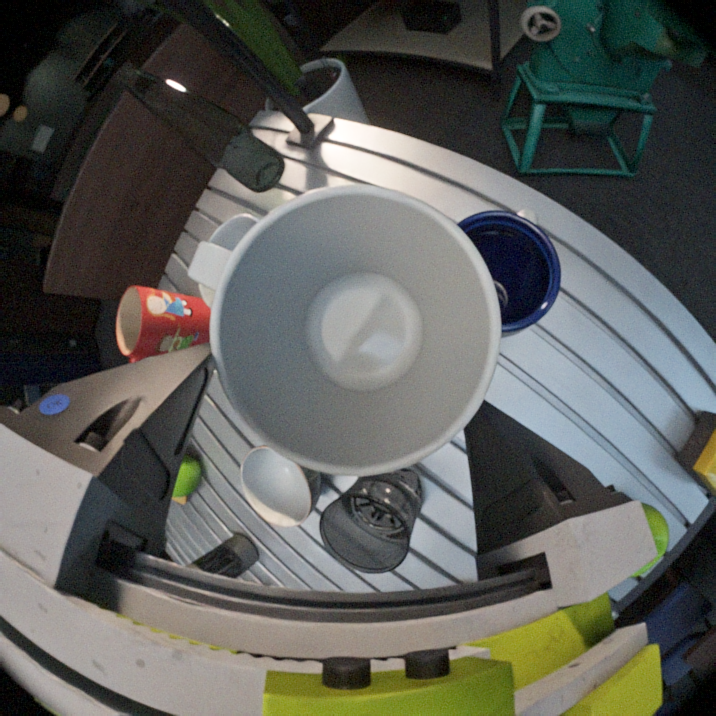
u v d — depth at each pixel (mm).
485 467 82
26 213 2549
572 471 66
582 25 232
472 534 256
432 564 277
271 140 353
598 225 870
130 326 322
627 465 204
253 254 84
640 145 571
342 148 307
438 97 1097
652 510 147
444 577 265
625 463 205
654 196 724
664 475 175
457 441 276
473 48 792
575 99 520
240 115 745
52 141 1796
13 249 2096
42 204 3354
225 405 376
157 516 51
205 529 414
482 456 85
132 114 452
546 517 52
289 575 345
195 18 98
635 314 195
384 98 1208
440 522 269
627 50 198
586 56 338
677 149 592
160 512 53
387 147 286
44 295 1743
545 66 456
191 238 420
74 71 1207
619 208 817
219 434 383
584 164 860
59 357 1933
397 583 285
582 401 219
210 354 82
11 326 1467
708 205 564
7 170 2141
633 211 788
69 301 2074
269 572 364
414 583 277
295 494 320
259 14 360
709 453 124
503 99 969
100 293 747
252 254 83
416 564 277
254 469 313
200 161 770
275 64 555
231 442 374
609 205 836
